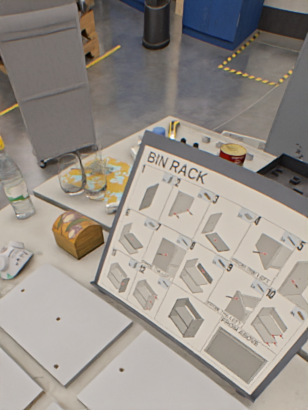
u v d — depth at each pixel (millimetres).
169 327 546
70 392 535
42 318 574
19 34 1553
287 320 413
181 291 497
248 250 399
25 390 522
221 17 2879
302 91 1384
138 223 480
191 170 384
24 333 564
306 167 741
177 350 558
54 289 599
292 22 2910
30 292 599
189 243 447
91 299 585
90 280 623
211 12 2910
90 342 551
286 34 2965
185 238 447
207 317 491
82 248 623
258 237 381
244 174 348
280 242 367
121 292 573
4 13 1504
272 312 422
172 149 383
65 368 534
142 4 3324
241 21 2850
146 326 577
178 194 415
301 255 359
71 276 630
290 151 1601
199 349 529
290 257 369
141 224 478
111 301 601
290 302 399
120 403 509
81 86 1789
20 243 615
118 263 545
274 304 414
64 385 523
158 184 424
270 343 446
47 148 2068
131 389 517
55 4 1536
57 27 1580
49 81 1715
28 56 1613
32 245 674
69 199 737
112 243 531
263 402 519
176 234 452
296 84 1382
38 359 543
